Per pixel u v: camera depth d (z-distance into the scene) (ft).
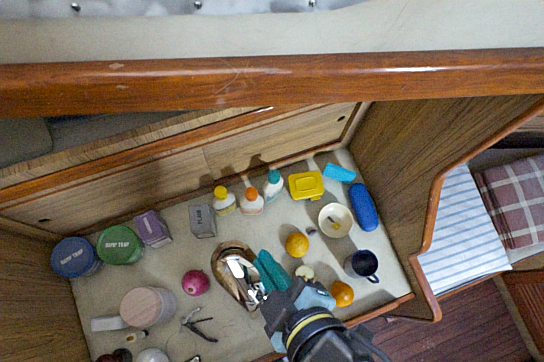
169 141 1.917
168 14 0.744
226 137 2.182
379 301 2.959
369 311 2.868
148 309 2.312
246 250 1.654
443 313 5.848
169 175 2.421
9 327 1.965
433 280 3.108
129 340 2.369
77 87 0.932
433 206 2.300
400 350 5.657
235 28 0.836
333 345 0.882
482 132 1.669
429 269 3.100
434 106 1.927
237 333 2.806
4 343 1.885
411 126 2.197
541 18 0.907
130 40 0.845
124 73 0.919
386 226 3.074
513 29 0.945
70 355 2.442
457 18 0.874
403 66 1.003
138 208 2.781
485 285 6.016
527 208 3.286
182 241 2.928
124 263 2.595
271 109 2.012
